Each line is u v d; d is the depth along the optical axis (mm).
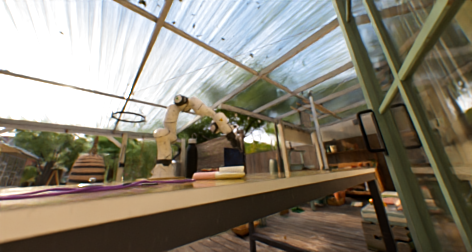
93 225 169
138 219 195
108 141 5070
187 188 244
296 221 2875
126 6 1423
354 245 1892
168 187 287
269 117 4238
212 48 1981
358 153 4852
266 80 2707
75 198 188
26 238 140
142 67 2085
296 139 4954
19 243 138
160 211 205
